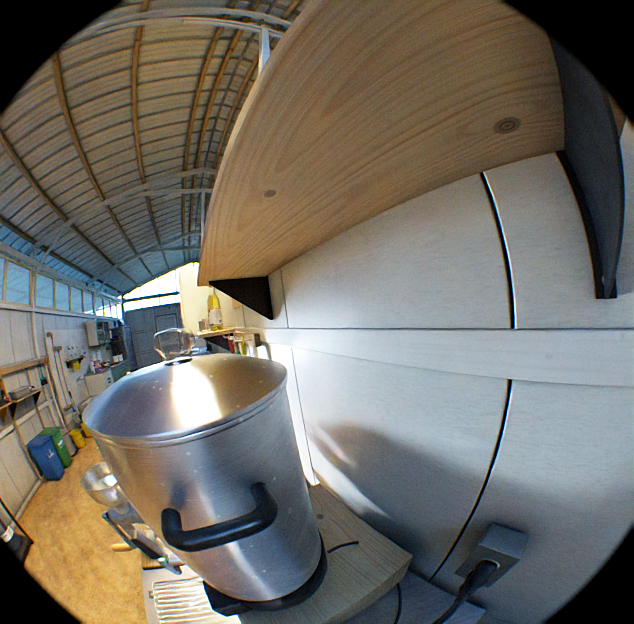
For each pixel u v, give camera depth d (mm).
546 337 111
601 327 62
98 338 3187
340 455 427
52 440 968
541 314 115
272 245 330
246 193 163
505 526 113
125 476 82
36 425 897
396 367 274
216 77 1047
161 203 3041
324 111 80
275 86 58
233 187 148
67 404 1722
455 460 198
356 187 176
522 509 102
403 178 158
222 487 105
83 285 2923
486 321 165
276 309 589
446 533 190
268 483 131
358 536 268
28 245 1026
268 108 73
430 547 210
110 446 80
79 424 1994
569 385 90
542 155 69
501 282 146
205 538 65
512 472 130
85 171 1111
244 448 120
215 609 78
